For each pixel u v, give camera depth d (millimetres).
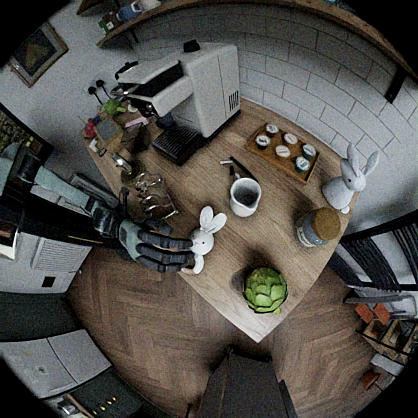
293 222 372
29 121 356
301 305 1013
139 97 256
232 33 263
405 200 209
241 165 429
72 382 376
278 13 115
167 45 438
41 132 482
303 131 440
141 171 485
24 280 728
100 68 514
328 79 219
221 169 448
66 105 523
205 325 1110
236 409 315
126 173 479
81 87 519
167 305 1209
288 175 408
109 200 1252
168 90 243
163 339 1115
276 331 987
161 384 932
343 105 247
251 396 427
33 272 843
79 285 1409
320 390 546
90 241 754
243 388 505
